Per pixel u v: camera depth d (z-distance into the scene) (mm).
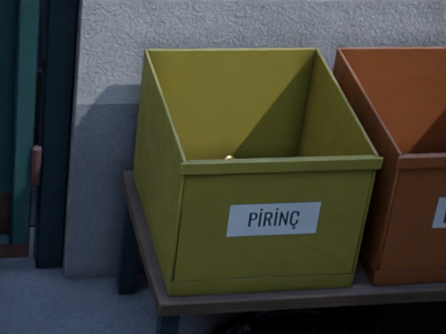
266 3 2694
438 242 2556
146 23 2659
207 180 2354
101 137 2784
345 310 2942
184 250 2430
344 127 2570
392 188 2461
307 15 2730
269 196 2404
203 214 2394
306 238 2478
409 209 2494
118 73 2708
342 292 2556
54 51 2694
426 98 2855
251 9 2694
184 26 2681
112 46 2671
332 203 2445
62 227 2940
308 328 2925
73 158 2798
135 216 2685
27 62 2687
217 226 2416
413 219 2510
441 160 2438
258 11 2700
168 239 2465
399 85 2821
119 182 2858
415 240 2540
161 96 2498
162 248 2520
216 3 2668
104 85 2716
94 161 2814
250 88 2743
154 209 2585
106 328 2849
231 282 2497
